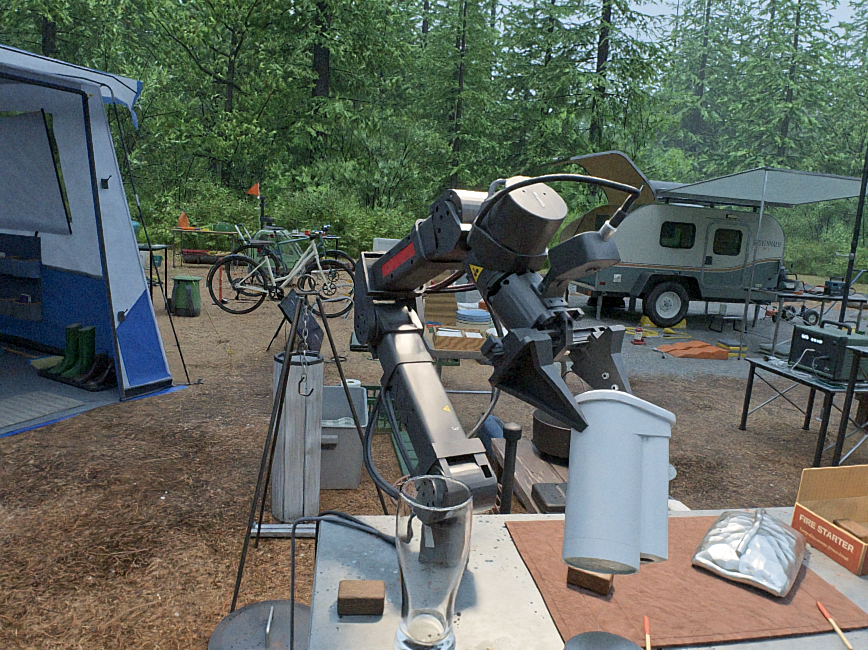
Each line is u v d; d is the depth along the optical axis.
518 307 0.515
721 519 0.740
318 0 14.461
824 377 3.117
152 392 3.511
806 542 0.764
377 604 0.573
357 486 2.468
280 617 1.273
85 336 3.689
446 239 0.584
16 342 4.385
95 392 3.438
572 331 0.509
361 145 14.275
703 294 7.682
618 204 8.471
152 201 13.975
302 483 2.107
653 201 7.454
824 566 0.706
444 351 2.078
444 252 0.611
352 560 0.669
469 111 18.235
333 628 0.552
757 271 7.736
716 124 35.245
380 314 0.773
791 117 25.917
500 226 0.512
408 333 0.772
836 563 0.714
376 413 0.761
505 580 0.649
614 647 0.383
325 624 0.557
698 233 7.518
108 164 3.298
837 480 0.797
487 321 2.372
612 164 7.731
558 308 0.510
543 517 0.800
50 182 3.615
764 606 0.614
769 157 25.262
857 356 2.675
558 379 0.462
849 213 23.132
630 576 0.662
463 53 15.954
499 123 18.146
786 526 0.727
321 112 13.950
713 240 7.563
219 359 4.418
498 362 0.473
